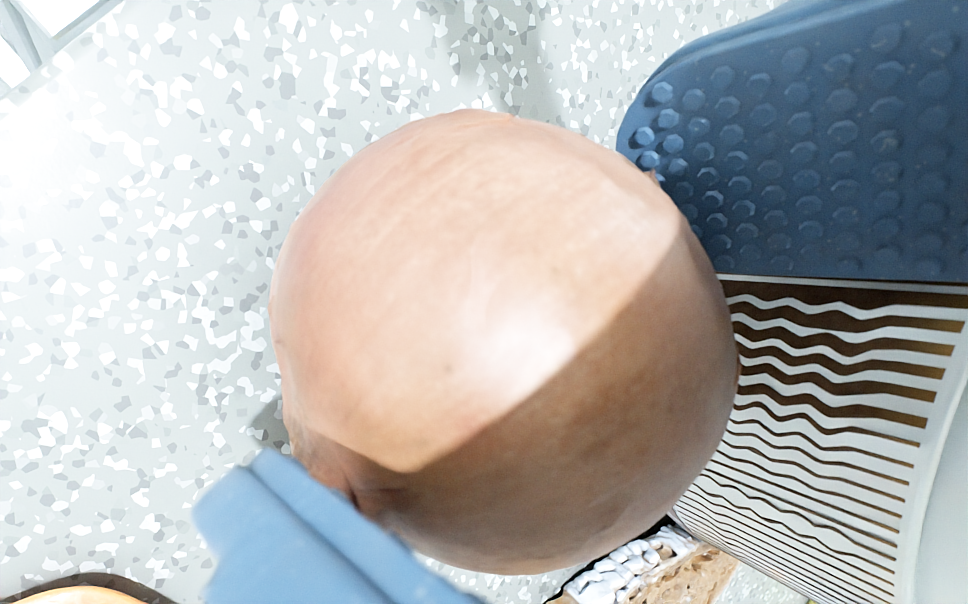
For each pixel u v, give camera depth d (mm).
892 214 70
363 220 64
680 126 82
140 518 114
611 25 134
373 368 61
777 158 75
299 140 108
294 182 110
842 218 74
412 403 59
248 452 120
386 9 109
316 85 107
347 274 63
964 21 55
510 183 60
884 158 67
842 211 74
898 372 82
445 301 57
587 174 62
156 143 98
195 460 116
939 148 62
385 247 61
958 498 81
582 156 64
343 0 105
